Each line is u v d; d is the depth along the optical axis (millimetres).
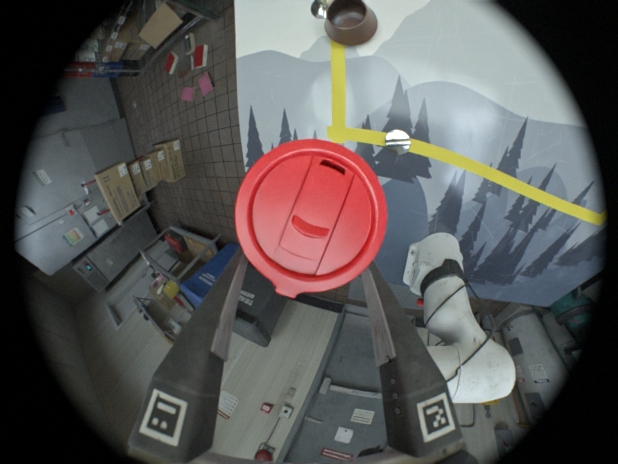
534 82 104
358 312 2063
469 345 174
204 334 52
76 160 1023
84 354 886
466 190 305
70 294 1330
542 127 133
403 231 438
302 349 1621
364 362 1569
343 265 88
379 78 249
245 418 949
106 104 1152
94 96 956
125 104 1357
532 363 595
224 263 1782
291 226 82
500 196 262
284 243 83
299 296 2161
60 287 1178
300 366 1463
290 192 81
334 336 1722
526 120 146
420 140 297
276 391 1226
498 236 311
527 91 119
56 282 1123
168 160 1431
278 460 649
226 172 1515
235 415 957
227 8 543
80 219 1248
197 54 783
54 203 863
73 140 912
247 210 76
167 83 1040
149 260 1661
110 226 1798
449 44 143
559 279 240
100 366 881
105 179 787
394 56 204
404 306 1720
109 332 1265
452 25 119
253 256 78
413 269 471
